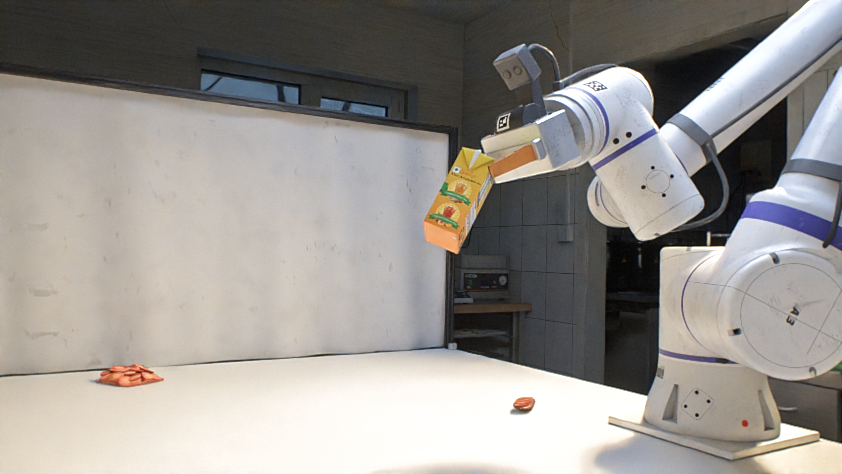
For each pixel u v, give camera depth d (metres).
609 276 4.399
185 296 1.566
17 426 0.995
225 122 1.627
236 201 1.639
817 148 0.843
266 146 1.671
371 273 1.830
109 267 1.489
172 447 0.908
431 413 1.135
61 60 2.997
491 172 0.722
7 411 1.083
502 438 0.990
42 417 1.051
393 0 3.807
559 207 3.368
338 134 1.777
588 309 3.187
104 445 0.910
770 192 0.853
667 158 0.858
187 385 1.321
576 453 0.923
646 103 0.888
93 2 3.067
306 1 3.615
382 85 3.984
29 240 1.406
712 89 1.002
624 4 3.046
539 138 0.760
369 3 3.817
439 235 0.717
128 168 1.500
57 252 1.435
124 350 1.498
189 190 1.578
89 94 1.473
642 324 4.193
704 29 2.663
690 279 0.955
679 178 0.855
